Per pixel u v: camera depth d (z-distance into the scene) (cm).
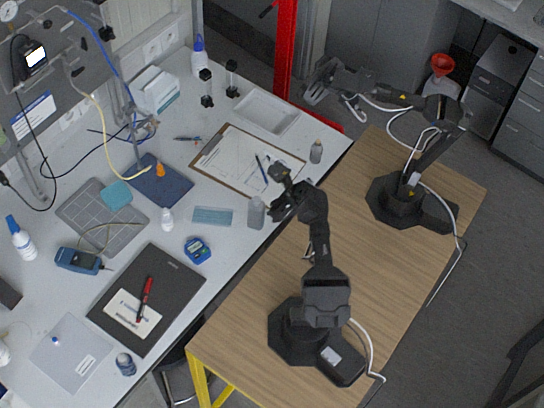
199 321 194.4
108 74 174.8
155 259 167.8
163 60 215.1
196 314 160.3
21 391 145.2
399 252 172.7
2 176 166.7
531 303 268.2
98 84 173.5
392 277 168.0
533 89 264.8
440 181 188.0
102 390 147.0
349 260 170.8
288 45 258.3
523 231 291.5
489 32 335.0
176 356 187.2
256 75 347.1
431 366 250.3
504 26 248.8
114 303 159.6
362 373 150.9
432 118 143.7
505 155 314.7
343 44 329.8
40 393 145.4
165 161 189.3
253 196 182.2
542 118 272.5
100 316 157.2
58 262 164.2
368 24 307.1
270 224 177.2
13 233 151.4
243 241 173.7
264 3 315.7
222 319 159.4
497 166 315.2
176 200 179.3
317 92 159.1
